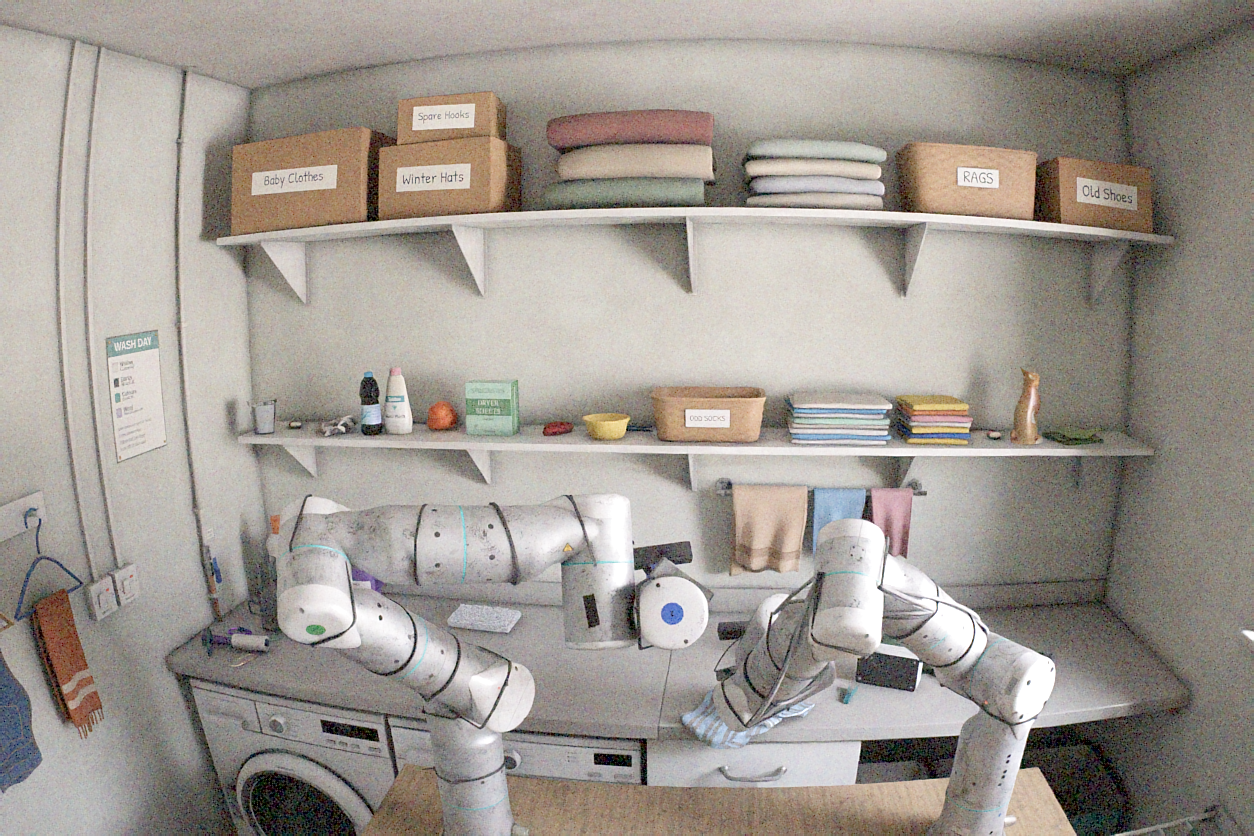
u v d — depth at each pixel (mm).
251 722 1793
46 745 1255
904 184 1838
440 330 2179
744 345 2097
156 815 1608
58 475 1415
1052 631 1935
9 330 1242
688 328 2105
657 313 2107
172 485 1868
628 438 2004
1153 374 1833
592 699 1739
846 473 2127
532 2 1622
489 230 2115
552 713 1675
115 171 1548
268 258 2199
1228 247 1405
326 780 1761
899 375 2065
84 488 1507
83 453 1507
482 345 2173
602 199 1814
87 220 1456
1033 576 2117
